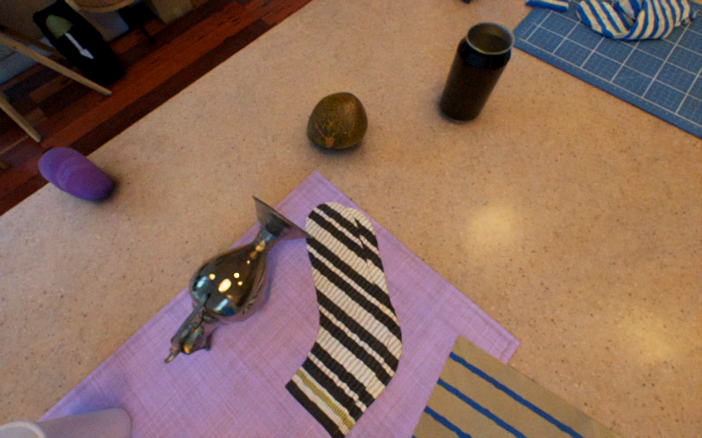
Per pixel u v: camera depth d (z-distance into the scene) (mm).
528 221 376
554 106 444
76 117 1618
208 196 403
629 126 427
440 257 362
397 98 458
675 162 403
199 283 279
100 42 1577
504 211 383
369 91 465
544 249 362
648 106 436
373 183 403
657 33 473
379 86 469
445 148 421
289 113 453
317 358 316
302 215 386
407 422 298
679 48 478
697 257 354
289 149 428
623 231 368
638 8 483
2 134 1587
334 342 320
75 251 378
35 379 323
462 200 390
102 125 1592
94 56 1563
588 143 418
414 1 544
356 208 388
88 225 391
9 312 351
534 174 402
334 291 341
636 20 469
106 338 337
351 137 369
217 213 392
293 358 323
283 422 301
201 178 414
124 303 351
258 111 456
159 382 317
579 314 333
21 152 1539
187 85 1685
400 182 403
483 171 406
